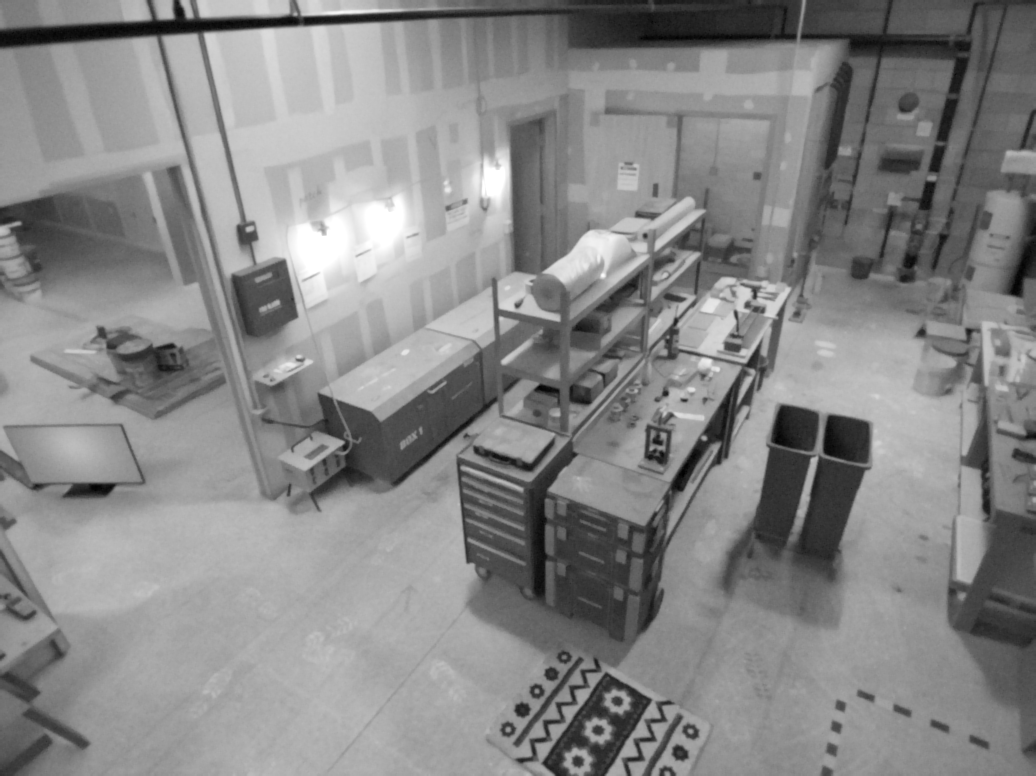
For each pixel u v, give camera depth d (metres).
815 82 5.753
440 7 4.997
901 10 6.855
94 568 4.194
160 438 5.528
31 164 2.926
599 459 3.636
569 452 3.634
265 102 3.902
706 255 8.741
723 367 4.497
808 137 6.384
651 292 4.379
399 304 5.443
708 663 3.412
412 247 5.406
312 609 3.842
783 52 5.735
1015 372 4.168
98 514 4.673
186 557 4.259
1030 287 5.681
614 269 3.994
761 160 8.311
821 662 3.379
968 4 6.523
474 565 4.107
